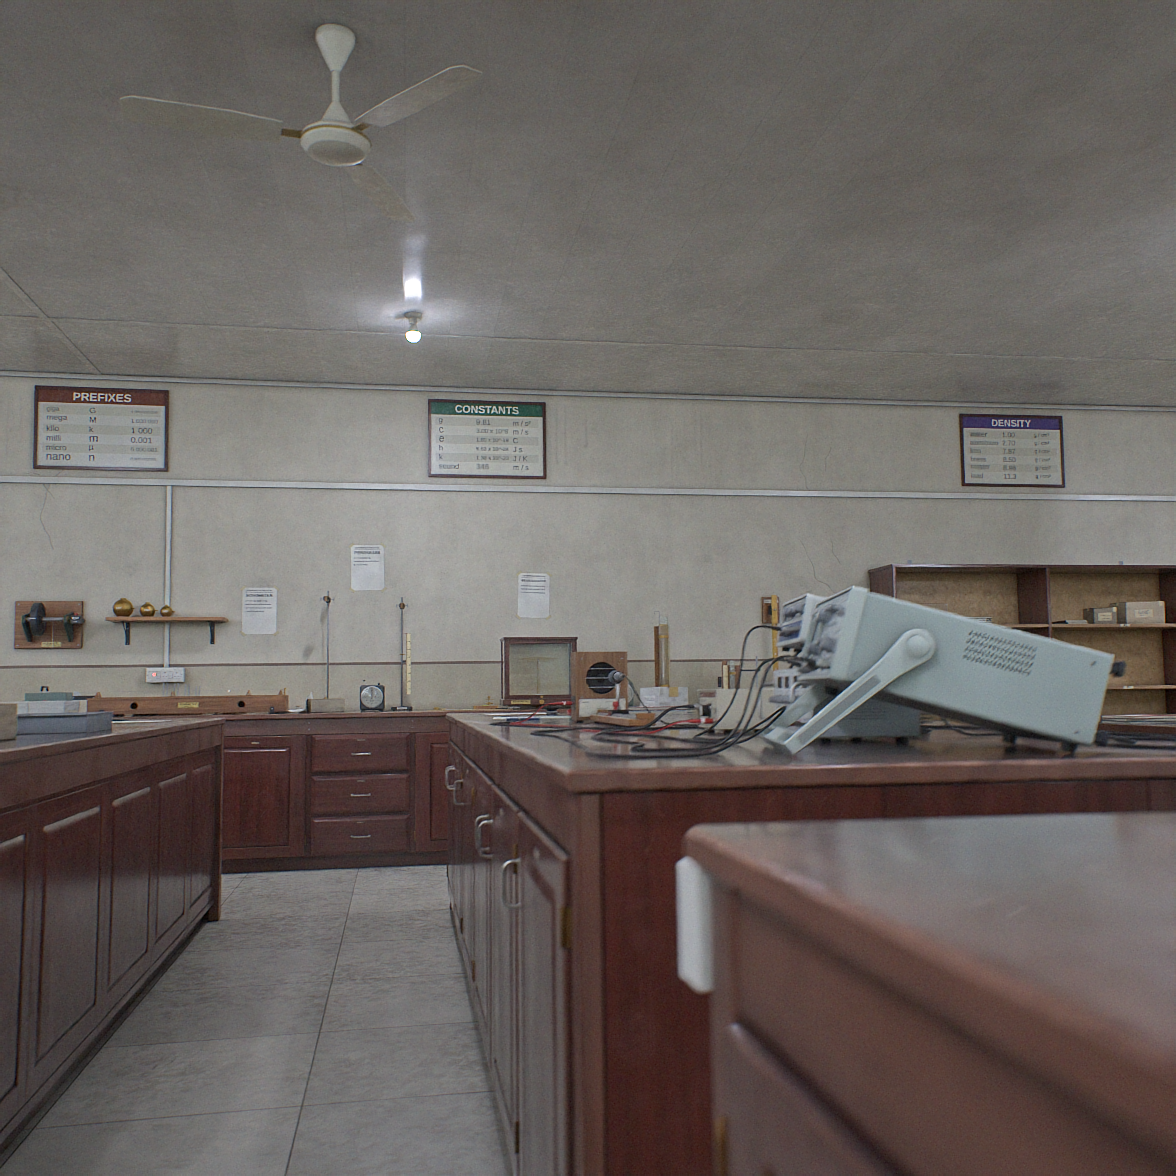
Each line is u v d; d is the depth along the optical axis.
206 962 4.263
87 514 7.091
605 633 7.565
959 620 1.705
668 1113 1.459
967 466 8.080
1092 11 3.456
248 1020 3.500
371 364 6.970
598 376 7.291
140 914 3.624
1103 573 8.148
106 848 3.208
